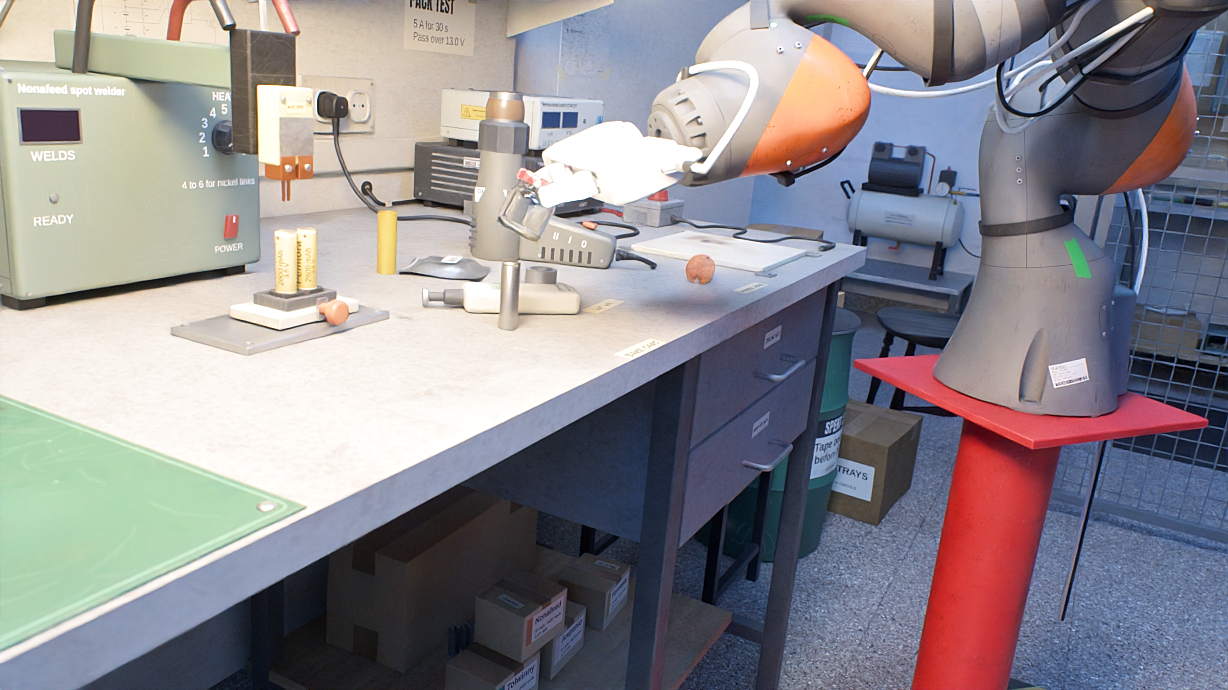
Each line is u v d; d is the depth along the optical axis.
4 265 0.815
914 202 4.684
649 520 1.124
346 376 0.739
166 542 0.471
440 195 1.577
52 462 0.547
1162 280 4.600
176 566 0.451
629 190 0.804
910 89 4.956
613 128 0.929
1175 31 0.927
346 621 1.572
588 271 1.207
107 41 0.858
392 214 1.075
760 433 1.394
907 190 4.707
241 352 0.766
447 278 1.099
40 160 0.805
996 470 1.338
